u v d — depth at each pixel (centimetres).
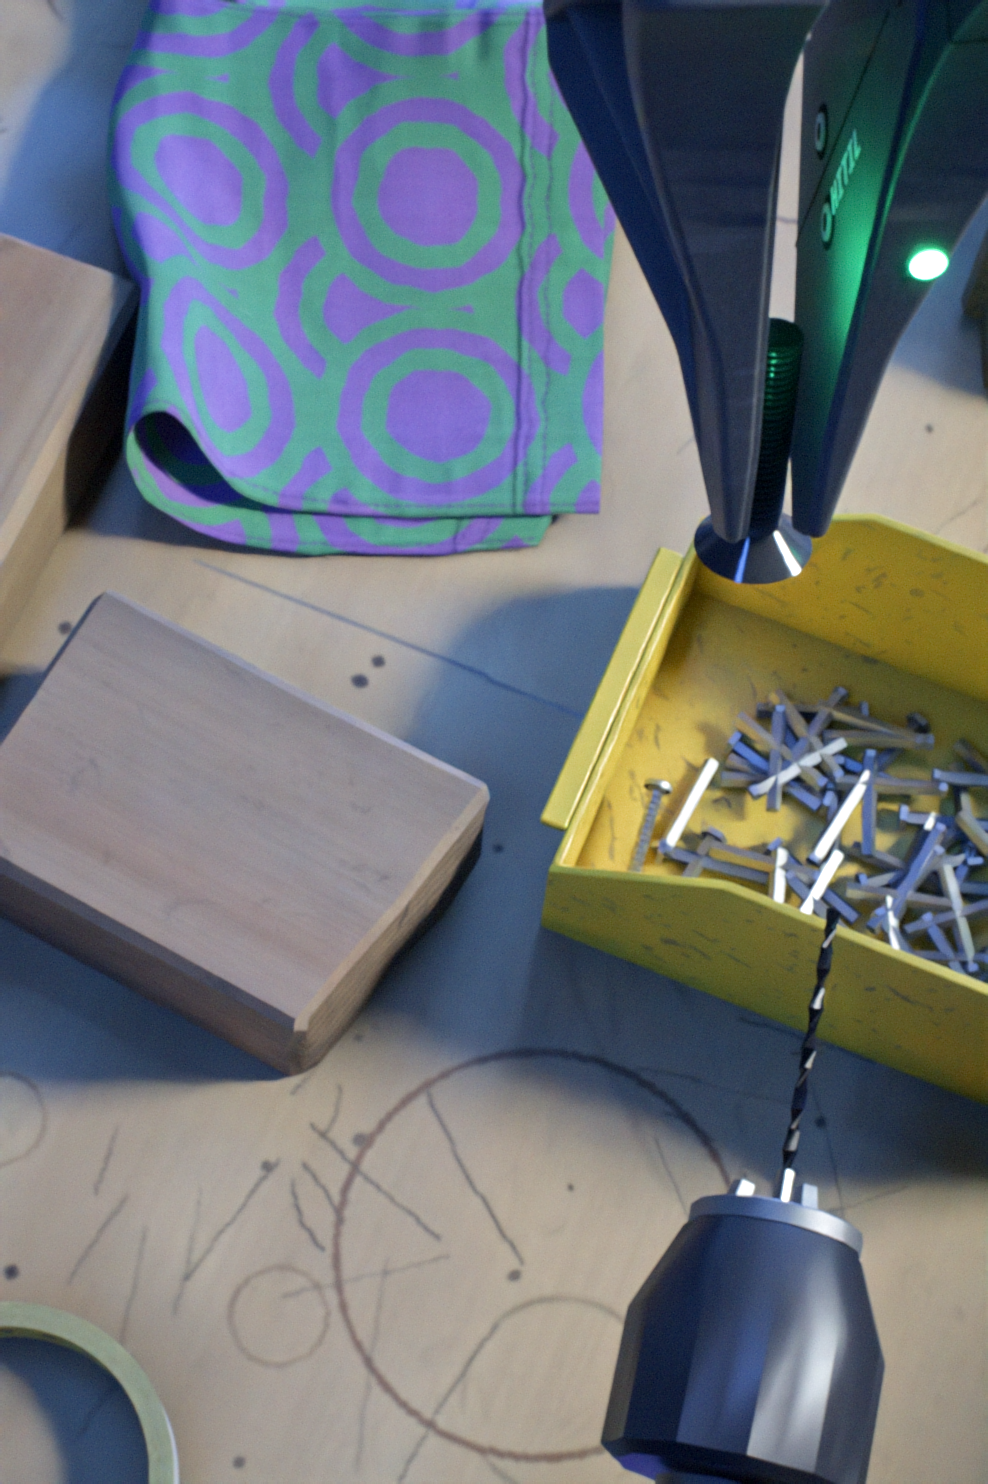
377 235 74.6
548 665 70.7
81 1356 63.5
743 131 31.6
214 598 71.2
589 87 37.5
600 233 74.9
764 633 70.9
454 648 70.9
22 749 64.0
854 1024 65.0
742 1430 42.0
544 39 74.1
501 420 72.8
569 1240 64.9
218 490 71.7
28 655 70.4
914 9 31.2
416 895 63.5
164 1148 65.4
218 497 71.6
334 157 74.6
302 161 74.8
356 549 71.6
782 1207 44.0
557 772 69.6
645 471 73.1
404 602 71.3
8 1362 63.3
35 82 77.4
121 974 65.8
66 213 75.7
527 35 74.1
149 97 74.5
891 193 32.9
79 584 71.2
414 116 74.4
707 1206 44.7
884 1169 65.8
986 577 64.5
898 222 33.3
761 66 30.1
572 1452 62.9
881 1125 66.2
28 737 64.1
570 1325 64.1
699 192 32.6
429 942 67.7
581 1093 66.3
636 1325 44.2
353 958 62.4
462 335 73.9
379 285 74.3
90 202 75.9
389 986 67.2
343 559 71.8
